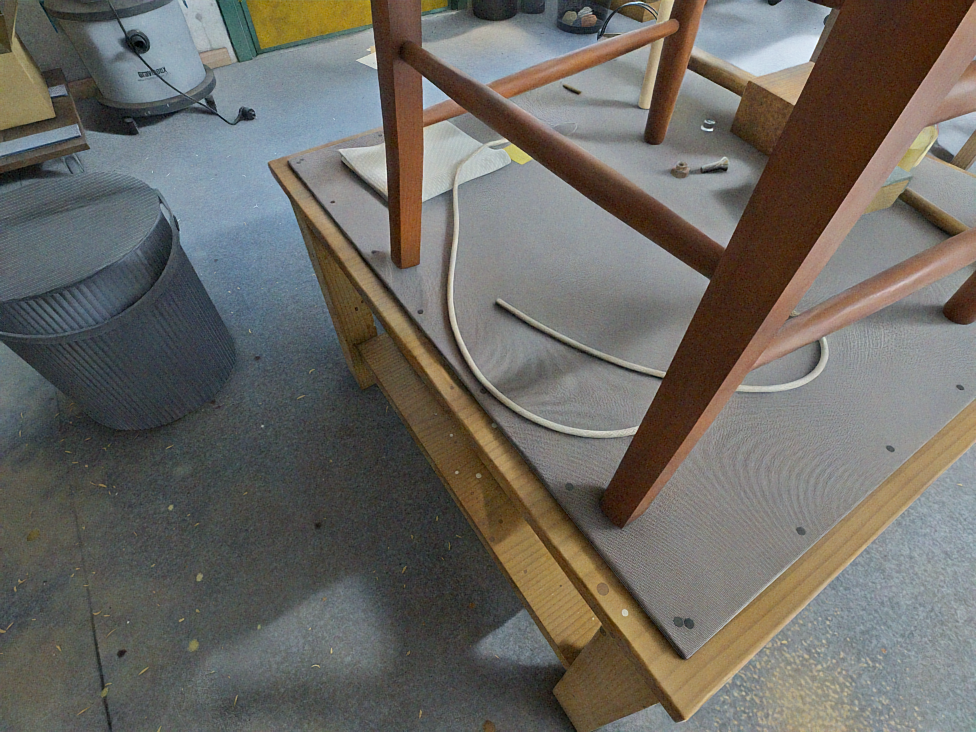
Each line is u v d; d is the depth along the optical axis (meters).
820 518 0.364
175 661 0.715
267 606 0.759
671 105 0.648
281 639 0.732
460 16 2.298
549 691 0.689
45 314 0.716
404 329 0.490
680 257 0.240
